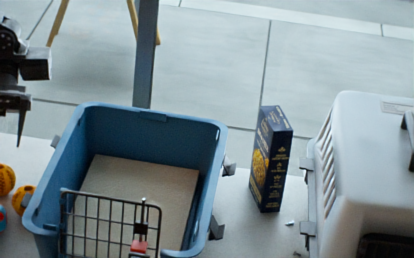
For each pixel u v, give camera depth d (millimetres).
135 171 2059
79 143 2035
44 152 2141
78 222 1885
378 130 1818
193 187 2031
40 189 1793
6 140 2167
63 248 1716
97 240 1685
